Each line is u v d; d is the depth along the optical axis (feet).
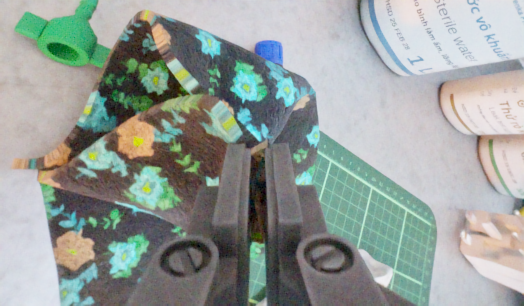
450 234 1.124
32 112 0.520
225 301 0.213
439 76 1.249
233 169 0.298
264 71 0.567
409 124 1.090
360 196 0.892
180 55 0.453
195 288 0.187
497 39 0.801
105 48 0.561
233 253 0.233
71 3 0.578
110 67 0.505
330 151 0.857
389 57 1.019
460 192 1.204
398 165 1.022
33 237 0.497
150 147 0.414
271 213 0.246
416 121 1.115
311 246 0.227
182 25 0.496
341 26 0.978
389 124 1.030
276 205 0.256
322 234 0.232
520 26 0.751
